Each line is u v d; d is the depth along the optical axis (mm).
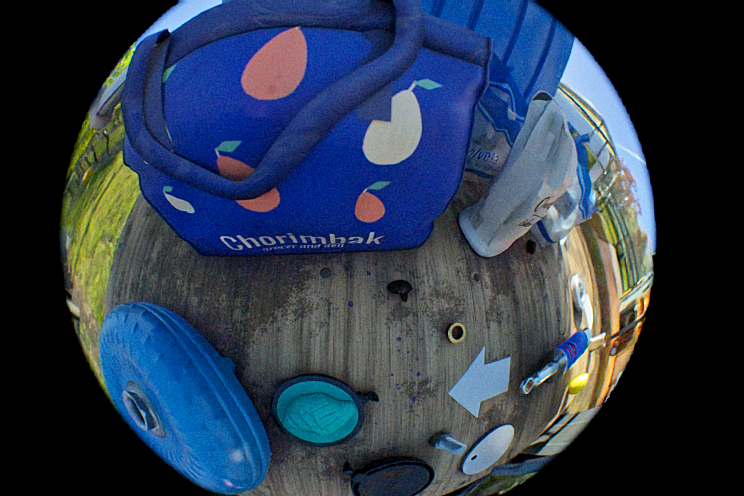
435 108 122
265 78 82
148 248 230
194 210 161
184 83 58
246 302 236
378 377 214
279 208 164
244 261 263
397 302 269
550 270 345
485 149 372
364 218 200
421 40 82
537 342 248
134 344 72
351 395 182
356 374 213
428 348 240
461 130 136
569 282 340
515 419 159
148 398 52
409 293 278
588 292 338
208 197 144
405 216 213
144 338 85
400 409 191
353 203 181
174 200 141
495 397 195
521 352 239
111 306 136
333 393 182
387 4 59
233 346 202
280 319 234
